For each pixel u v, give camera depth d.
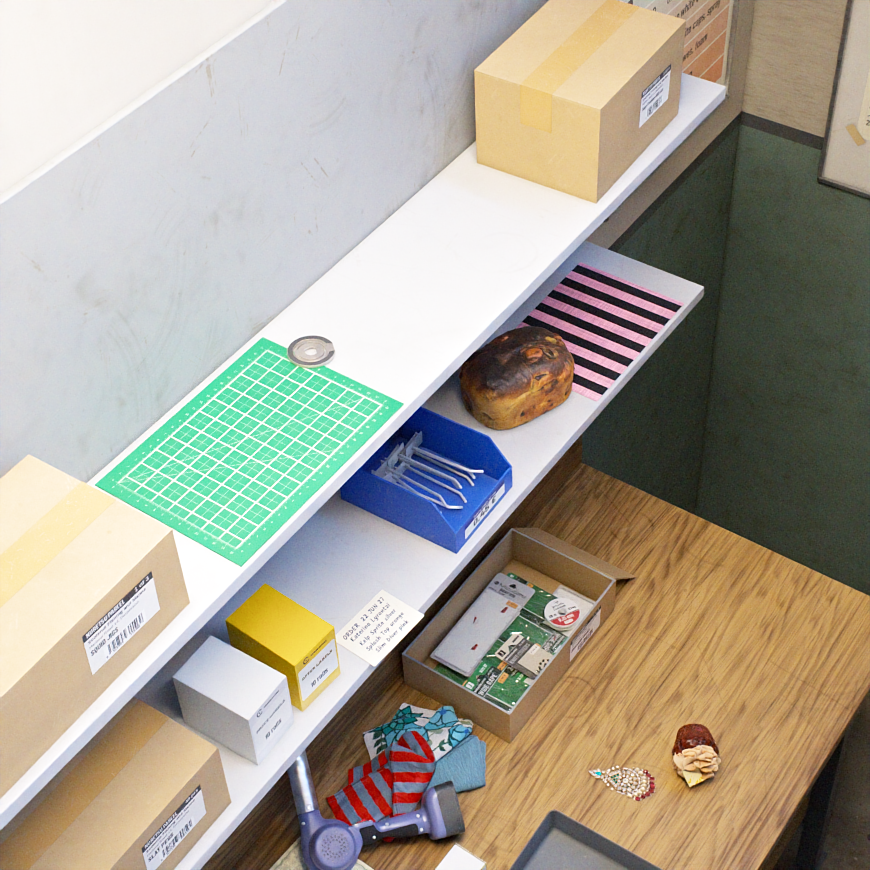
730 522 3.891
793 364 3.437
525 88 2.071
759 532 3.849
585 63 2.099
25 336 1.630
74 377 1.720
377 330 1.971
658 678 2.725
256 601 2.033
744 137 3.141
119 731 1.880
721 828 2.520
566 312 2.547
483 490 2.280
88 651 1.551
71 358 1.703
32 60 1.508
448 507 2.247
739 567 2.889
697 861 2.482
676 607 2.831
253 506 1.769
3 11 1.456
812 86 2.975
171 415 1.882
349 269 2.058
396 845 2.526
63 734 1.571
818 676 2.714
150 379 1.834
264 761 1.981
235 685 1.942
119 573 1.557
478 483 2.290
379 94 1.996
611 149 2.104
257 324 1.972
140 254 1.730
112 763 1.849
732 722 2.657
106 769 1.844
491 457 2.266
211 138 1.752
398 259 2.068
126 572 1.557
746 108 3.095
